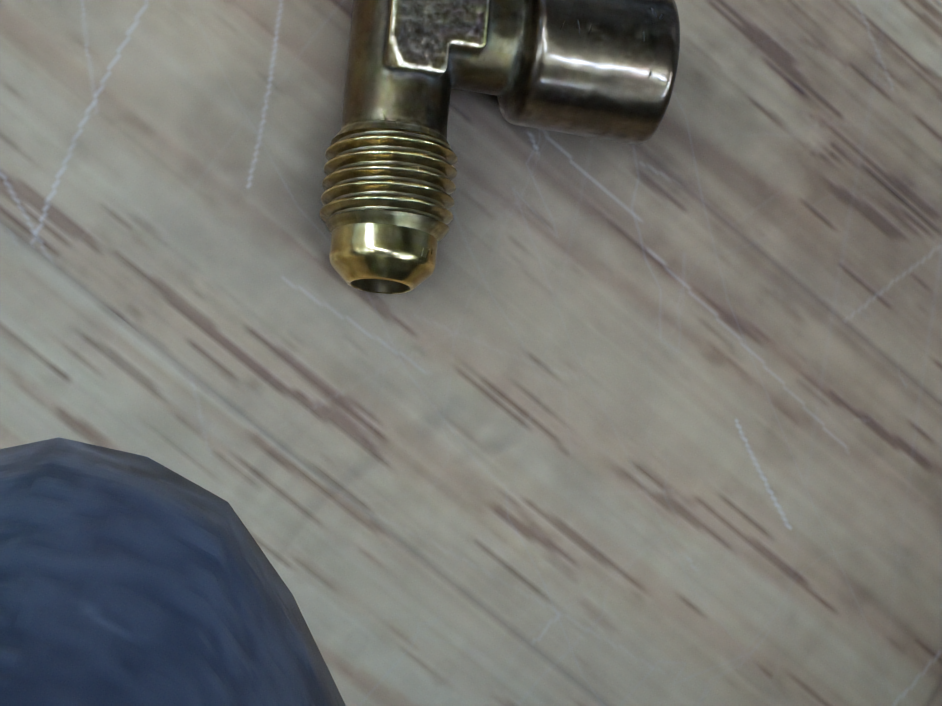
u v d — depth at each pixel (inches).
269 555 7.98
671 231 8.69
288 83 8.28
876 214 8.99
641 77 8.15
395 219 7.89
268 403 8.06
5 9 7.98
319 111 8.30
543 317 8.46
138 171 8.04
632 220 8.64
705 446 8.59
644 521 8.46
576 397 8.45
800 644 8.59
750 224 8.80
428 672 8.10
